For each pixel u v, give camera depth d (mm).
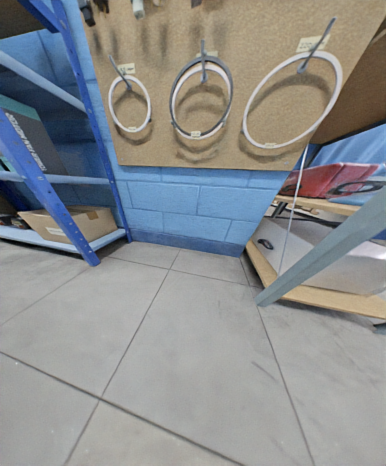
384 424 213
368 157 742
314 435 200
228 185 469
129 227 757
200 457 178
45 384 232
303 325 364
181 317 364
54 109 413
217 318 368
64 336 304
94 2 259
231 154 395
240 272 576
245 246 631
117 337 309
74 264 560
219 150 395
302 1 225
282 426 206
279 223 523
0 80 285
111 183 536
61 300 393
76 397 221
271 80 287
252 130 348
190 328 338
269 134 345
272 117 324
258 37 257
